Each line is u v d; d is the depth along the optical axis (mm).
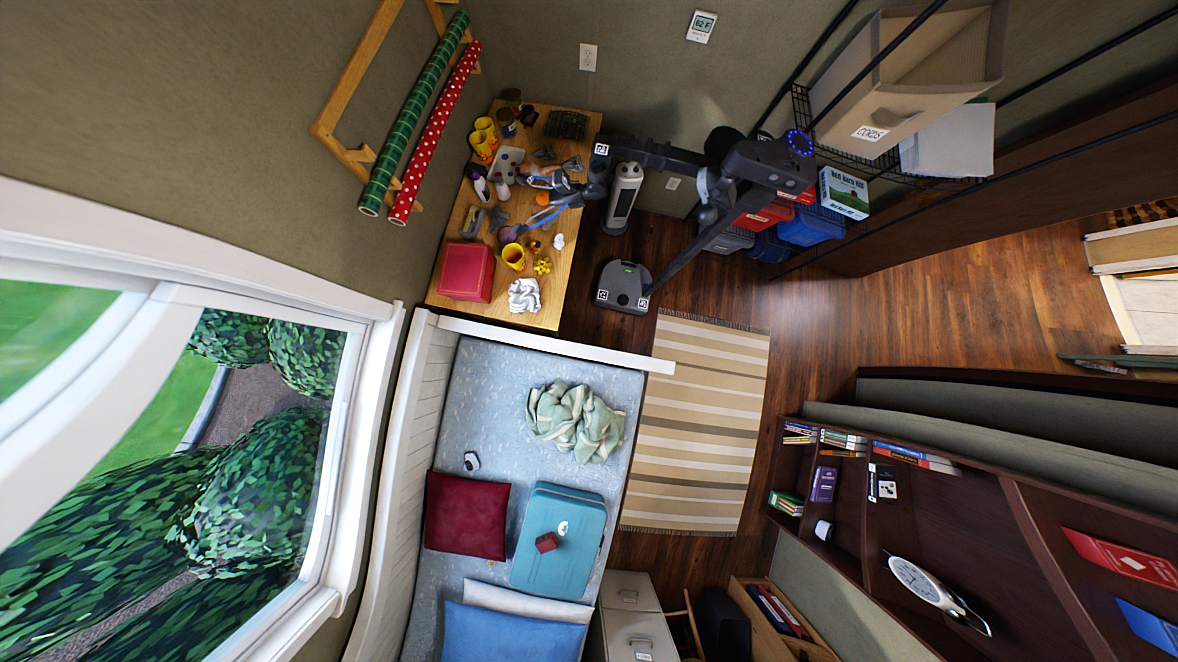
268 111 382
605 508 1034
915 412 1335
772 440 1691
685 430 1698
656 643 1002
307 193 485
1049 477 790
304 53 412
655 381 1749
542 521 988
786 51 749
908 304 1871
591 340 1793
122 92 288
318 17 422
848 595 1108
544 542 926
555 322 1042
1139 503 733
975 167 717
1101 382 999
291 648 593
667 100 1072
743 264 1791
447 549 998
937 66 659
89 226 275
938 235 1223
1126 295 1895
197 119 323
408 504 994
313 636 654
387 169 600
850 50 660
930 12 469
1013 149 826
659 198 1783
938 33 650
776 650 1113
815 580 1241
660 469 1656
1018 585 814
